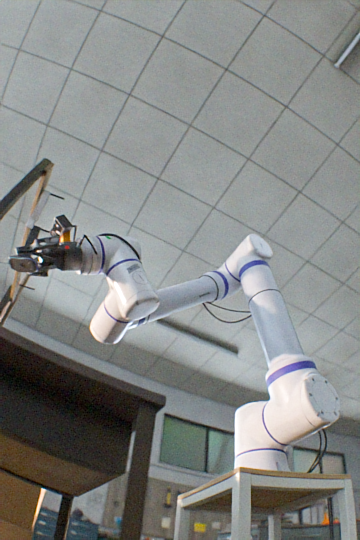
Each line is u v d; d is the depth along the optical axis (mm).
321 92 2555
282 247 3591
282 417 864
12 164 3120
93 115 2813
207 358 4817
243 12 2180
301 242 3533
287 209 3308
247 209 3343
